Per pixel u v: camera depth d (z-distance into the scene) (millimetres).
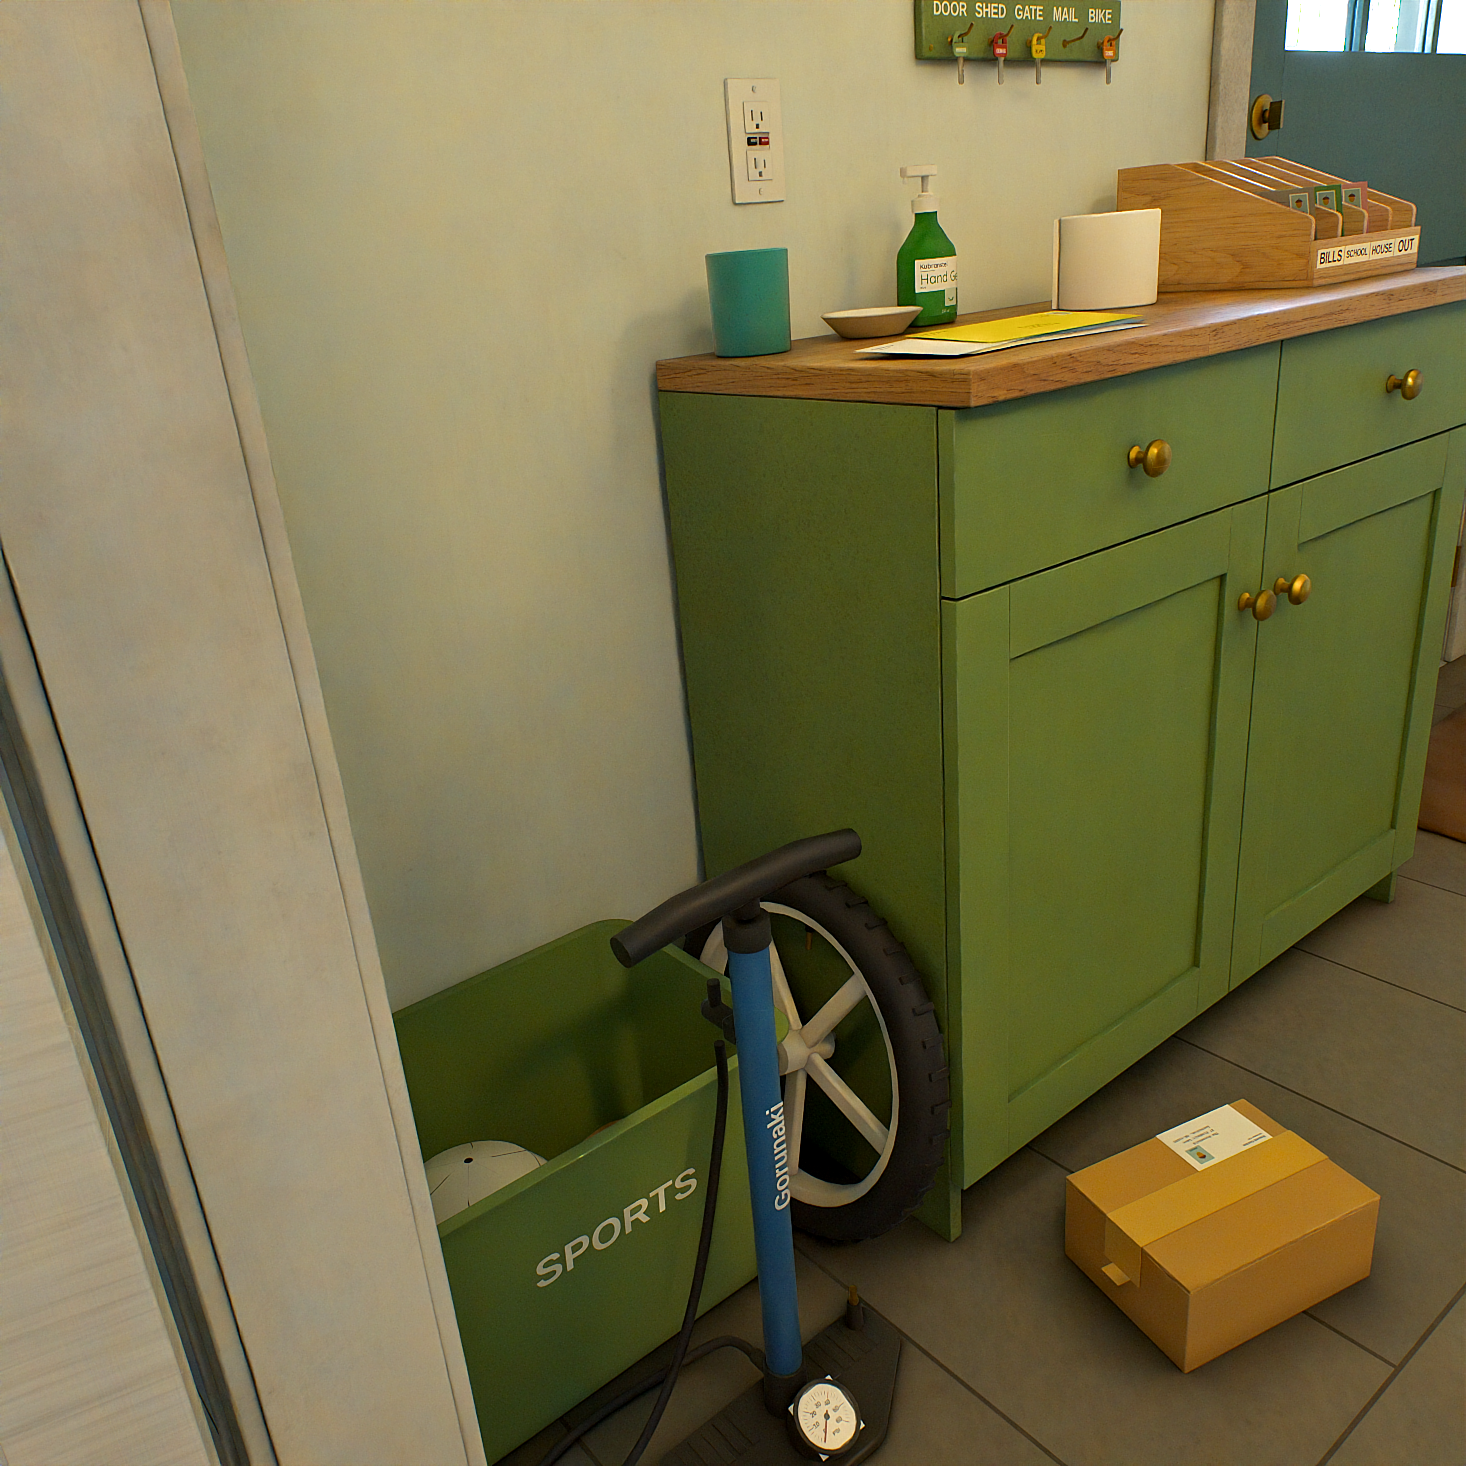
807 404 1114
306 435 1085
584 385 1247
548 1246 1079
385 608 1170
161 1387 662
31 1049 579
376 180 1071
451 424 1167
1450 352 1517
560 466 1252
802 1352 1197
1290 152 1941
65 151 546
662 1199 1159
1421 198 2236
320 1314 777
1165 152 1740
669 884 1483
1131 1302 1208
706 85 1253
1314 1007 1656
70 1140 600
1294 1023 1628
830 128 1363
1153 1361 1171
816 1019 1297
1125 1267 1201
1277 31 1843
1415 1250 1269
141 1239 645
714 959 1423
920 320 1386
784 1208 1053
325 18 1015
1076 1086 1377
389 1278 804
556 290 1202
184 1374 678
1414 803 1797
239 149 998
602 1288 1144
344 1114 753
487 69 1109
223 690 645
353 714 1175
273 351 1051
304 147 1028
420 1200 810
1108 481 1142
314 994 721
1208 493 1253
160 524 606
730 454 1219
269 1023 707
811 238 1383
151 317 582
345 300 1078
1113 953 1373
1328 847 1666
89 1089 602
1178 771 1367
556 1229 1079
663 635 1387
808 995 1396
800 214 1366
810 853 973
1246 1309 1167
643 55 1201
